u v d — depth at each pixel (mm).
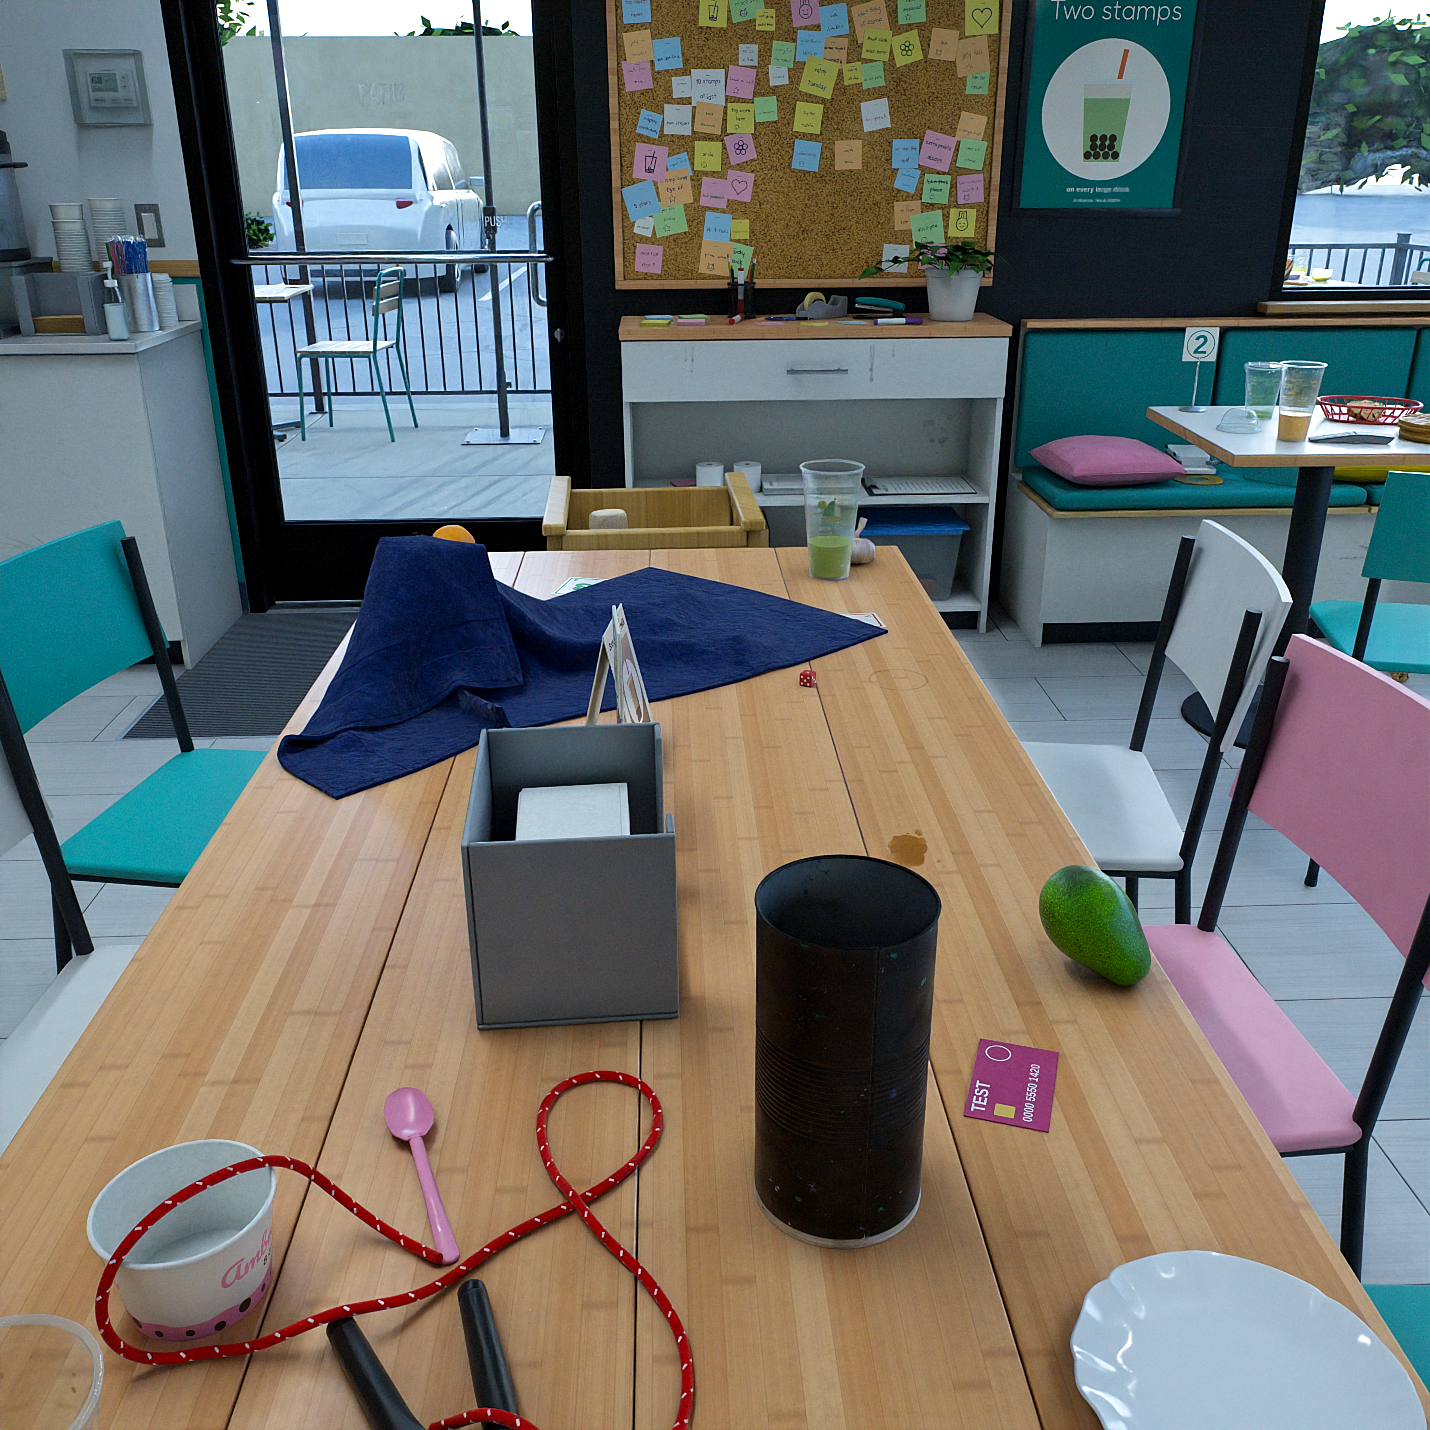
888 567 2020
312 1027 948
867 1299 718
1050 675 3654
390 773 1333
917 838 1207
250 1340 695
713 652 1616
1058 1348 688
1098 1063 905
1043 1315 708
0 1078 1342
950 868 1157
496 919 909
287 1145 833
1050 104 3732
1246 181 3835
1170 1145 829
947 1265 740
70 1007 1455
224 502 4037
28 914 2510
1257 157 3812
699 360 3623
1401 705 1318
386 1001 977
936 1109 862
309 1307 715
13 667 1750
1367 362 3982
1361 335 3951
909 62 3666
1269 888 2577
